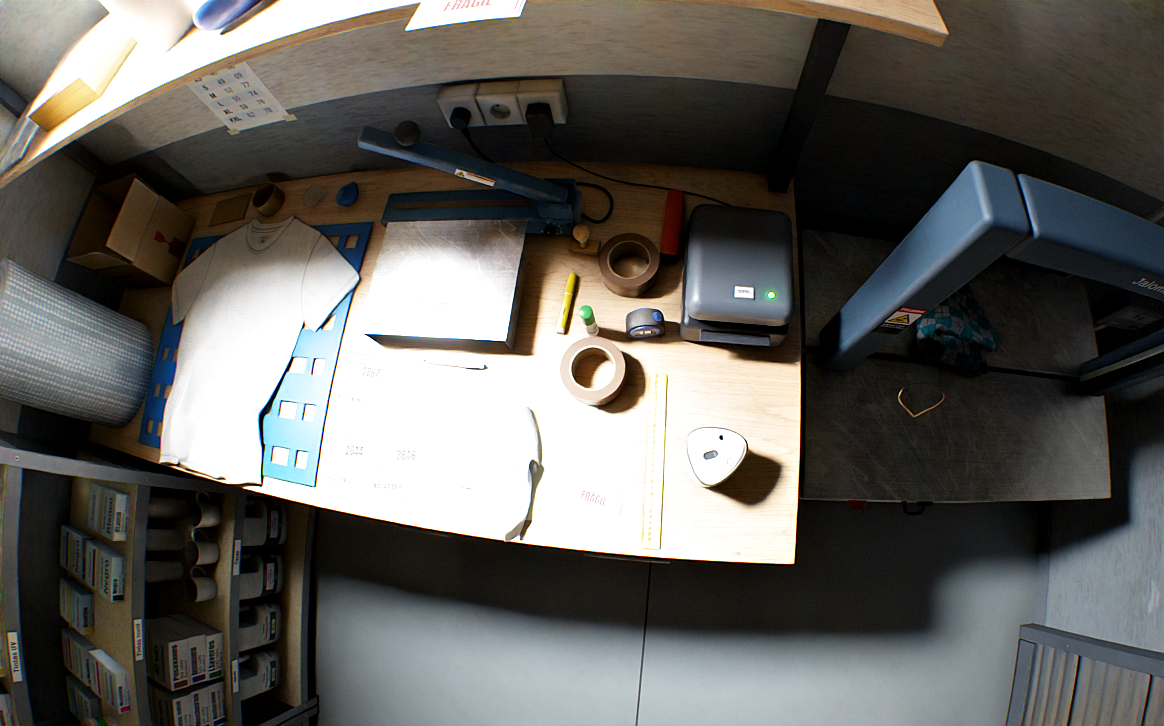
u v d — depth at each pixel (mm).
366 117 845
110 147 747
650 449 849
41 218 650
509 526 798
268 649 1429
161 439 846
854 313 794
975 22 510
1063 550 1445
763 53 674
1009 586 1569
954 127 738
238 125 802
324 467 855
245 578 1320
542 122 789
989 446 931
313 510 1626
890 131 794
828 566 1631
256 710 1377
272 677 1378
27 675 510
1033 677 1362
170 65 358
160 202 882
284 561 1549
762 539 810
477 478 833
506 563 1663
